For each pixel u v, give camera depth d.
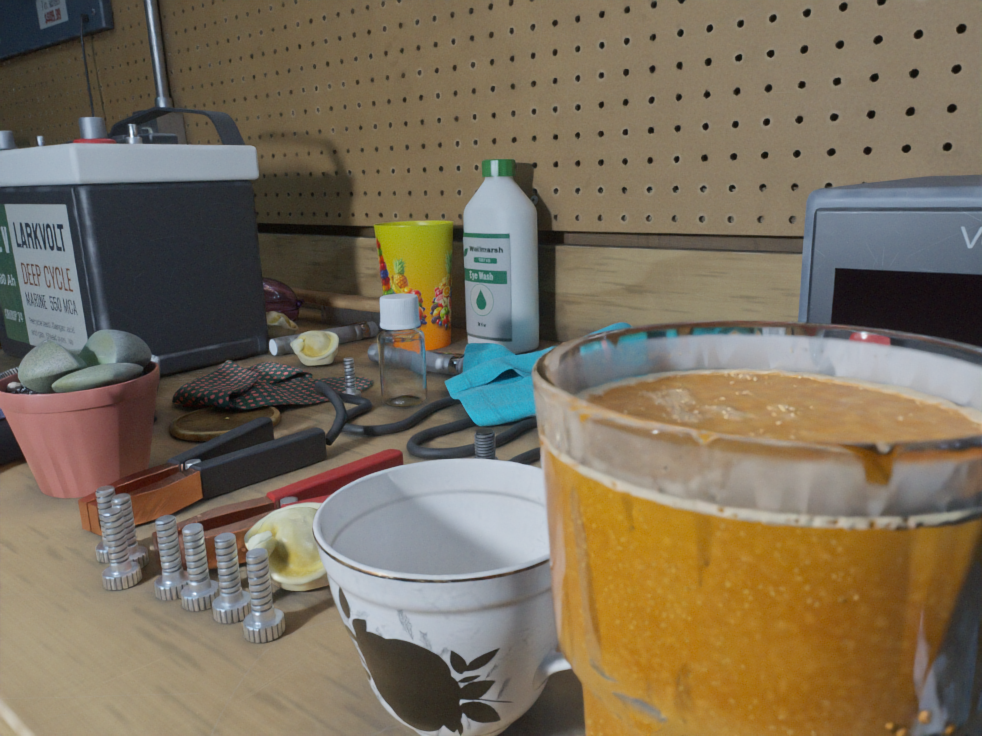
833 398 0.139
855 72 0.569
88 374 0.418
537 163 0.763
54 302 0.706
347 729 0.247
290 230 1.083
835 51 0.575
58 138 1.428
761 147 0.622
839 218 0.336
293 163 1.007
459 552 0.277
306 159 0.989
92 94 1.312
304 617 0.311
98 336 0.455
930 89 0.542
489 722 0.224
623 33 0.678
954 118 0.536
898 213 0.321
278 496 0.382
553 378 0.133
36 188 0.683
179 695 0.267
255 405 0.578
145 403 0.448
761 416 0.130
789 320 0.642
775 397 0.141
